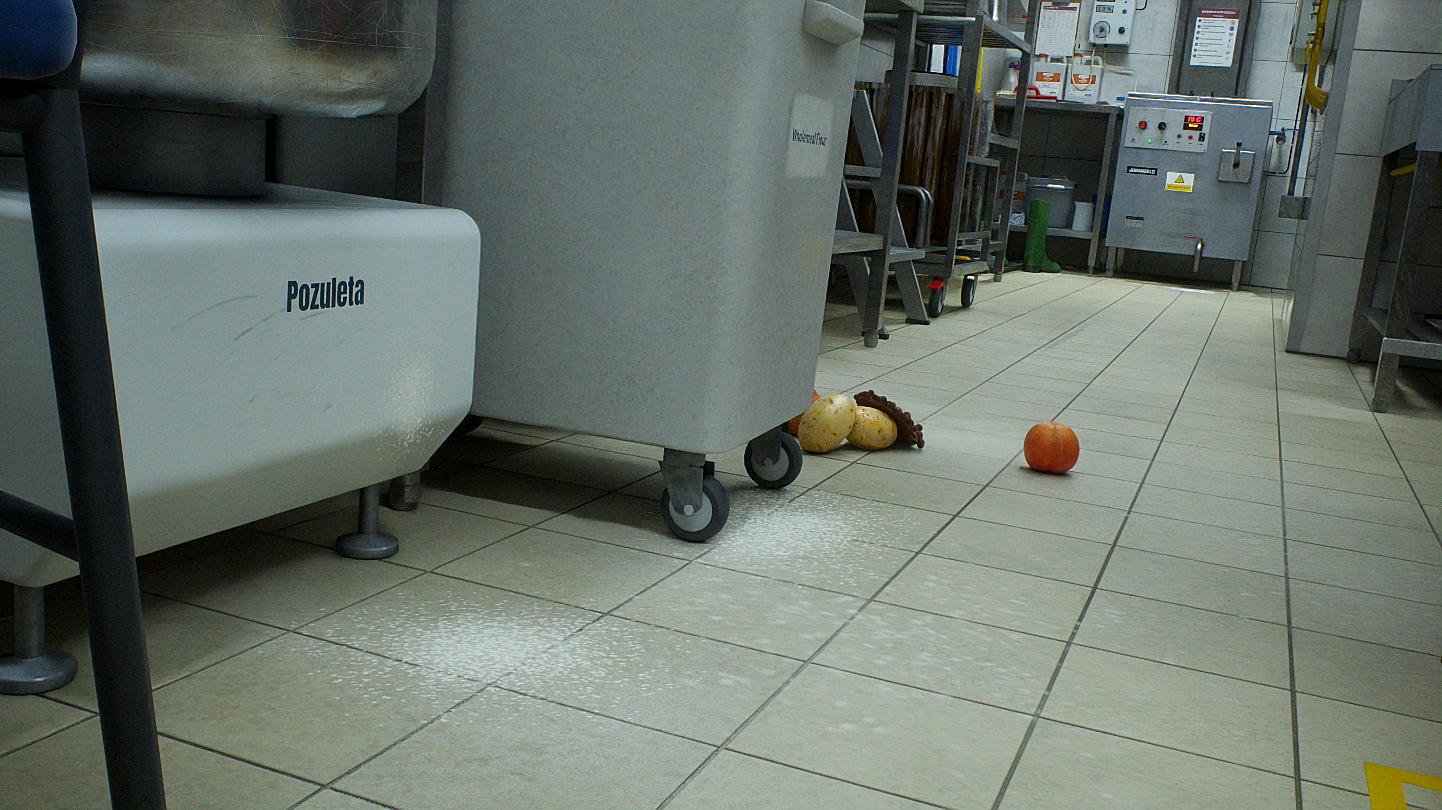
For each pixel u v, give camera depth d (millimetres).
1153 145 6646
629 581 1320
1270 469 2186
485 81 1427
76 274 512
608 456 1846
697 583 1333
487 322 1478
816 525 1589
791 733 1001
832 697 1076
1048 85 7284
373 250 1112
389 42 1019
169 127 1034
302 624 1130
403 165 1414
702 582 1337
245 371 992
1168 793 958
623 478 1730
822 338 3337
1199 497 1930
